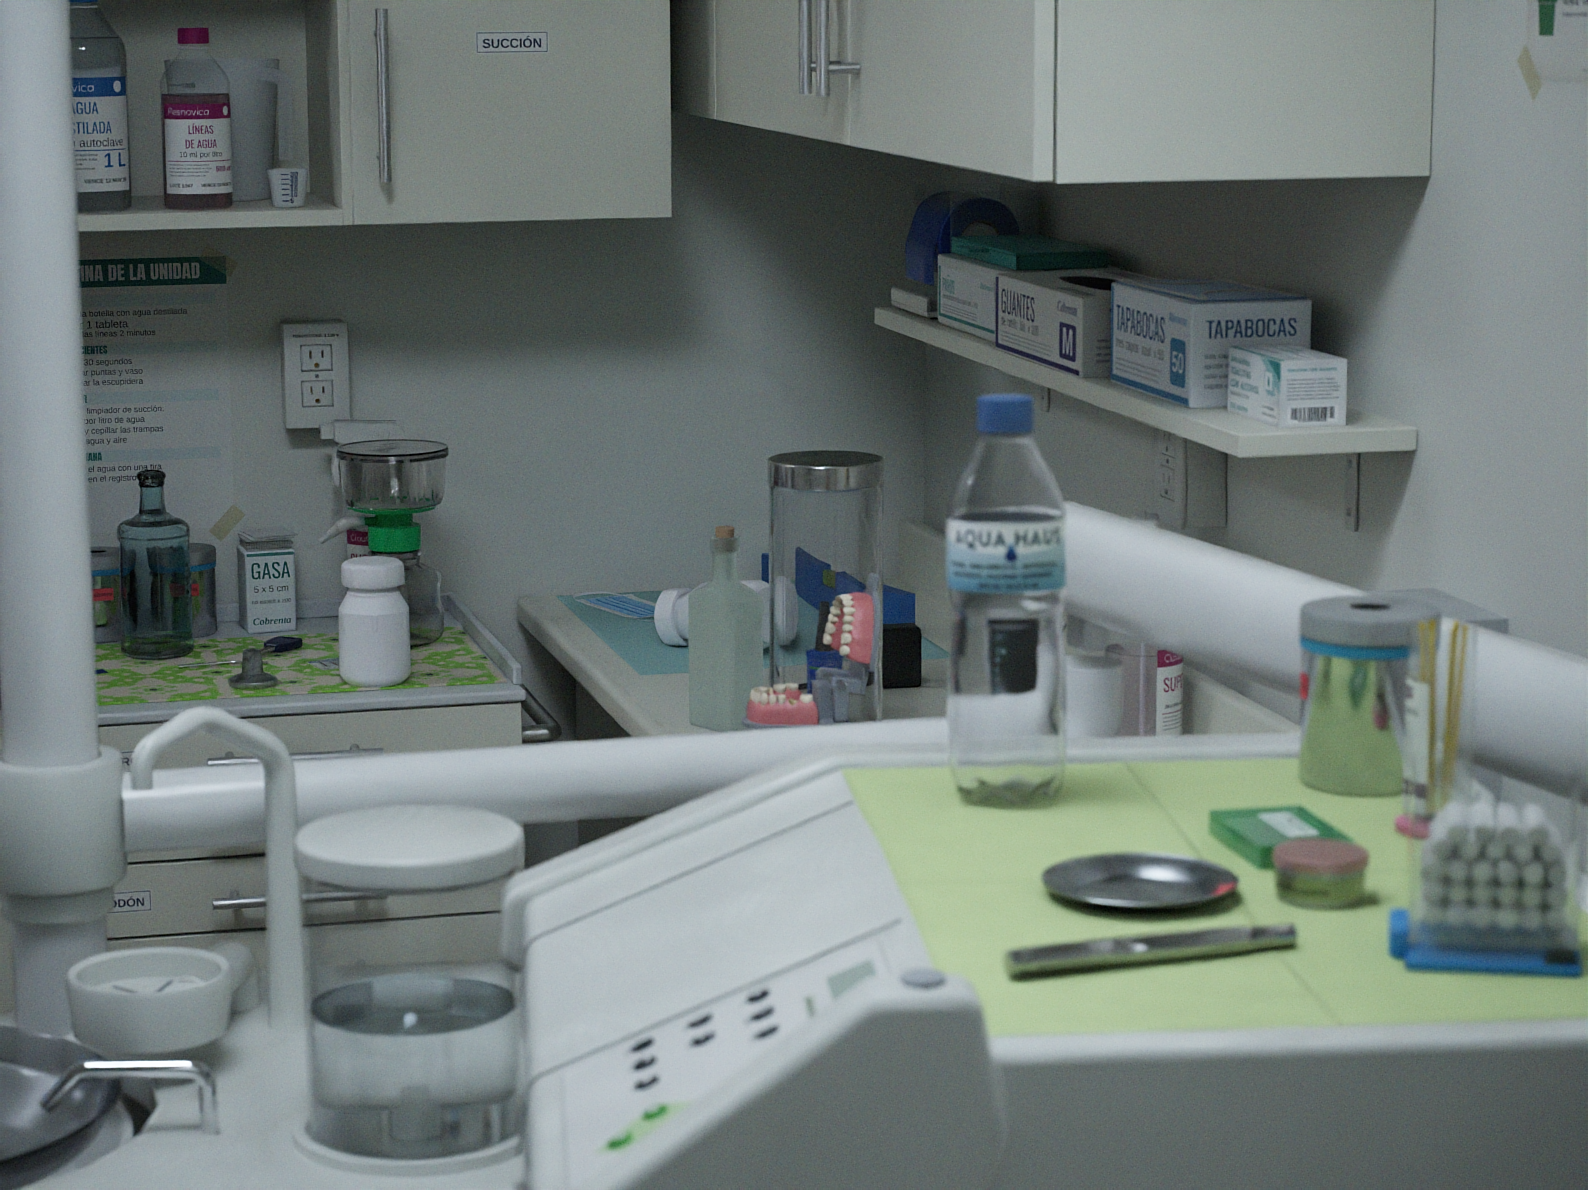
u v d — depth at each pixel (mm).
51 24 2101
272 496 3819
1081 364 3012
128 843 2205
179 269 3750
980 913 1577
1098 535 2317
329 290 3795
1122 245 3325
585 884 1848
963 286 3358
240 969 2225
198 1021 2096
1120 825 1735
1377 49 2624
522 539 3899
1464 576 2633
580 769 2280
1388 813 1757
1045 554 1752
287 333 3748
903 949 1532
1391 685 1780
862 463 3118
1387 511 2763
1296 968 1490
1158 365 2876
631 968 1669
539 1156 1466
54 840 2168
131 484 3777
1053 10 2556
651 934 1710
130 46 3688
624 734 3672
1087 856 1643
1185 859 1640
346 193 3501
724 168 3883
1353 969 1489
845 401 3966
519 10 3494
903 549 3978
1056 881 1606
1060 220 3497
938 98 2795
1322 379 2699
